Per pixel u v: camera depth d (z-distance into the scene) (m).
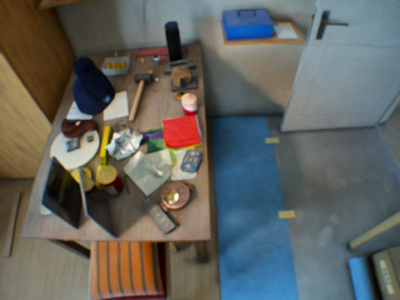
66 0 1.157
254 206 1.804
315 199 1.800
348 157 1.965
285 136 2.107
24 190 1.961
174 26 1.302
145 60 1.545
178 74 1.310
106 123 1.292
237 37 1.363
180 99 1.335
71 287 1.553
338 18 1.254
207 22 1.510
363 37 1.349
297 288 1.492
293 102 1.828
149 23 1.505
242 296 1.494
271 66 1.797
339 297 1.433
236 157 2.025
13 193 1.950
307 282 1.505
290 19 1.476
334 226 1.683
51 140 1.259
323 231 1.672
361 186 1.823
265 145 2.068
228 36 1.354
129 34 1.564
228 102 2.112
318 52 1.455
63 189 0.915
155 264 1.116
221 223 1.754
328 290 1.464
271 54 1.709
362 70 1.567
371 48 1.413
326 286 1.479
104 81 1.296
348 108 1.895
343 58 1.489
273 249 1.636
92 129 1.224
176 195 0.999
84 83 1.211
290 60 1.747
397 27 1.276
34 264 1.637
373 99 1.808
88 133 1.240
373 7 1.182
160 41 1.619
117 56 1.590
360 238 1.439
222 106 2.152
